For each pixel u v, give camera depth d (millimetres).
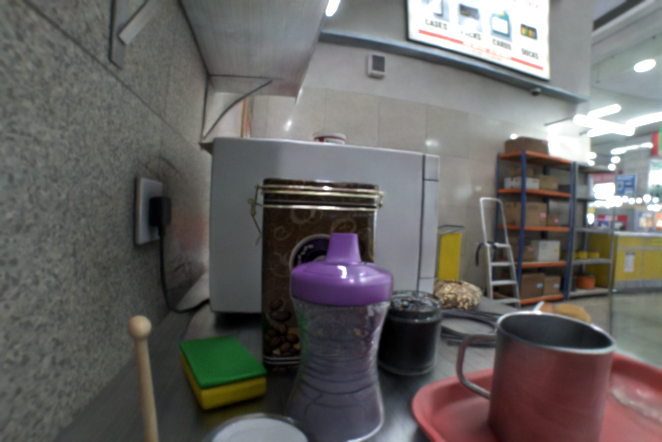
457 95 3551
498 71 3464
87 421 192
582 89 4102
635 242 3854
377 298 194
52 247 192
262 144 433
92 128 235
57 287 197
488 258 3069
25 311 170
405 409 237
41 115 177
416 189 490
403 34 3361
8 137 157
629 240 3820
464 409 227
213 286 425
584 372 156
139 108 331
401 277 490
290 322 299
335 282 187
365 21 3248
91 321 241
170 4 383
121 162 299
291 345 301
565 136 4030
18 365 168
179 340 347
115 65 261
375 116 3319
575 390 157
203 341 291
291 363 301
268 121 3065
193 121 619
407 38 3342
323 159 454
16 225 163
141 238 347
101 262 262
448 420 214
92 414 198
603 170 3851
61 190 200
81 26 210
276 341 297
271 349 297
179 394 236
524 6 3714
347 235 236
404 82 3383
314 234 302
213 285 425
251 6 441
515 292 3072
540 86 3672
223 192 424
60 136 195
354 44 3185
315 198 300
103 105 249
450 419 215
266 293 296
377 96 3315
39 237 180
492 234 3741
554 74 3951
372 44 3161
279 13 464
